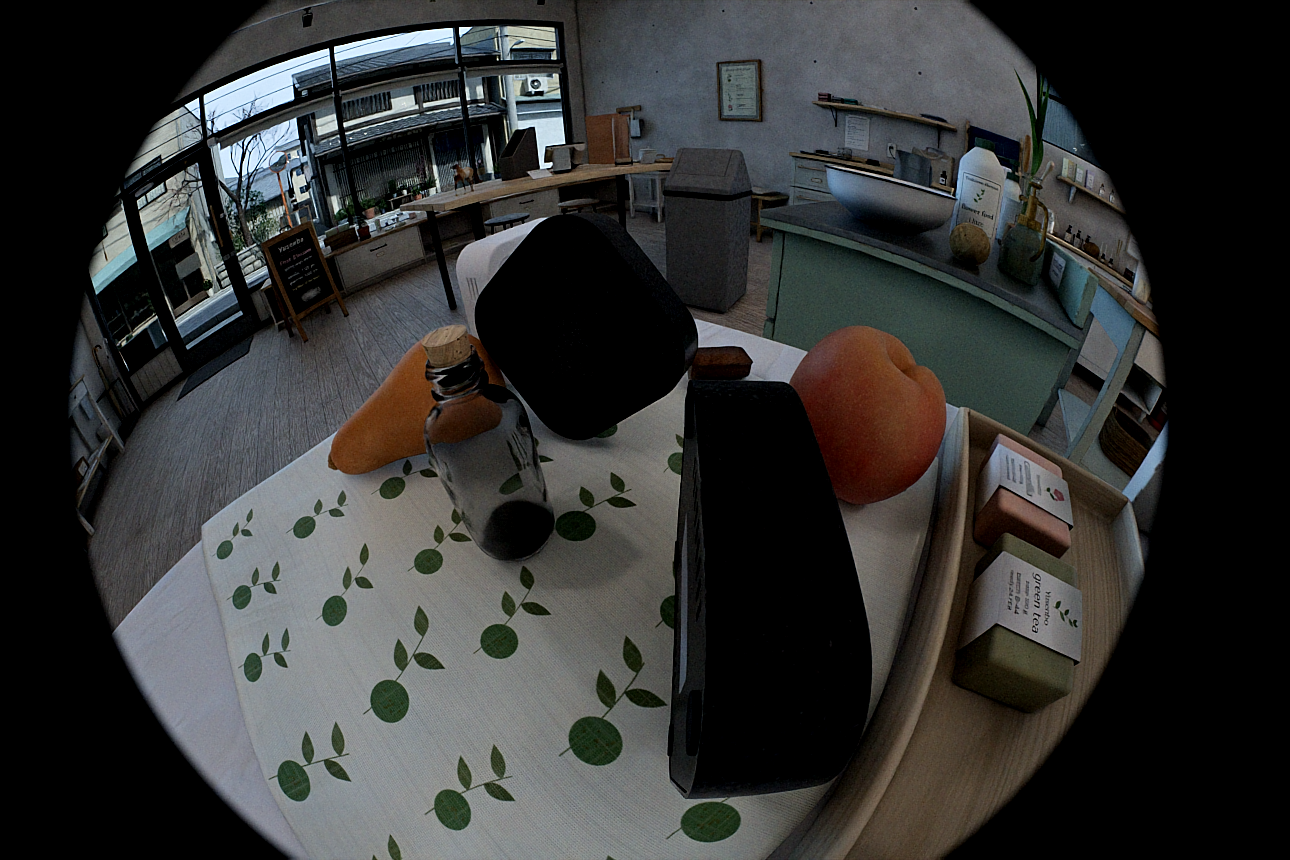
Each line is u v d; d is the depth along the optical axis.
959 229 0.321
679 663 0.096
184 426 1.639
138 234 1.406
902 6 1.180
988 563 0.113
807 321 0.535
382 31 2.127
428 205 1.480
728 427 0.076
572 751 0.102
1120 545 0.091
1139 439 0.562
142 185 1.204
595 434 0.208
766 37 2.158
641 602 0.148
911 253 0.351
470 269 0.212
